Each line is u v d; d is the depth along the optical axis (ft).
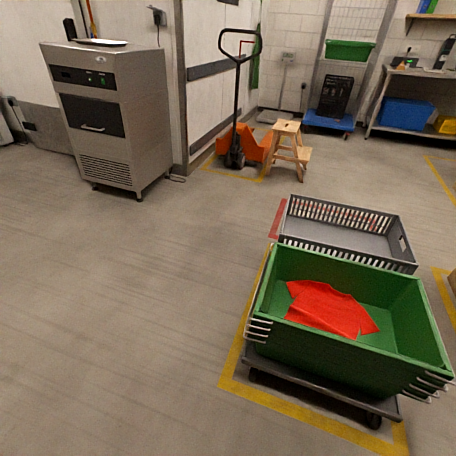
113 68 5.304
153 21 6.416
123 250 5.851
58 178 8.156
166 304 4.822
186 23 6.486
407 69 11.253
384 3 11.502
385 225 4.857
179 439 3.294
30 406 3.492
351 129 12.059
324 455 3.259
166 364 3.988
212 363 4.039
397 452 3.335
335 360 2.964
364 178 9.408
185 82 7.106
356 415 3.609
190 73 7.107
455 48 11.591
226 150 9.605
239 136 8.644
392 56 12.300
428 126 12.869
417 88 12.714
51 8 6.753
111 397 3.608
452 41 11.024
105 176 7.084
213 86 8.899
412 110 11.803
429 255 6.316
